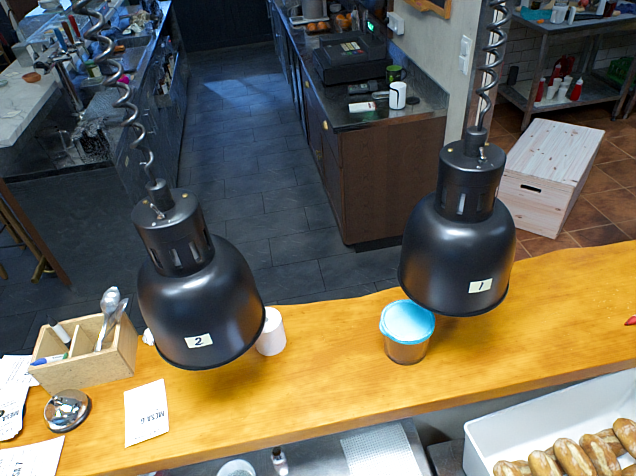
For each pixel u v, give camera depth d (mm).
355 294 2561
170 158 3522
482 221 672
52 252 2492
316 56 2777
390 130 2274
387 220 2677
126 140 2482
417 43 2506
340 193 2498
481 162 613
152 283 639
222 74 5651
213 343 675
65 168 2180
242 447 798
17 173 2172
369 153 2343
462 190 636
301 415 813
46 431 834
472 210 655
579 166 2638
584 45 3990
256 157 3910
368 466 963
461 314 738
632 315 916
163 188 579
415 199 2607
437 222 685
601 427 1124
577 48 4046
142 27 4226
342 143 2274
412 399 818
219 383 880
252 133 4281
